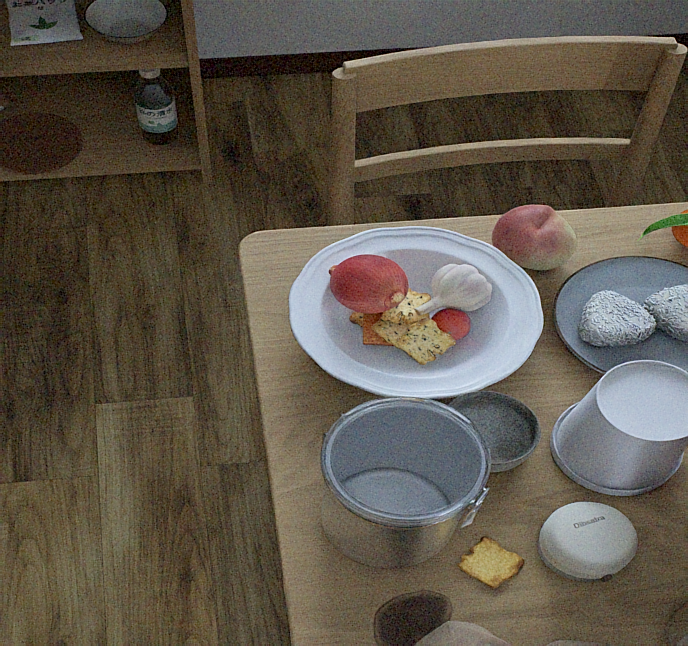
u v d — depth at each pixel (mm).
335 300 1168
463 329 1137
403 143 2225
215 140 2212
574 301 1192
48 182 2138
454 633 950
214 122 2238
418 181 2172
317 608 1013
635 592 1031
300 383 1141
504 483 1087
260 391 1134
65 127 2123
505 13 2228
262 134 2225
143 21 1859
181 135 2131
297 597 1018
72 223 2087
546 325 1190
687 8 2274
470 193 2160
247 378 1917
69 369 1915
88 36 1852
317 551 1042
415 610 1014
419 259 1197
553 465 1100
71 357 1928
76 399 1883
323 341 1122
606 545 996
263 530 1767
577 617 1017
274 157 2193
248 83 2300
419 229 1198
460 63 1327
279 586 1718
